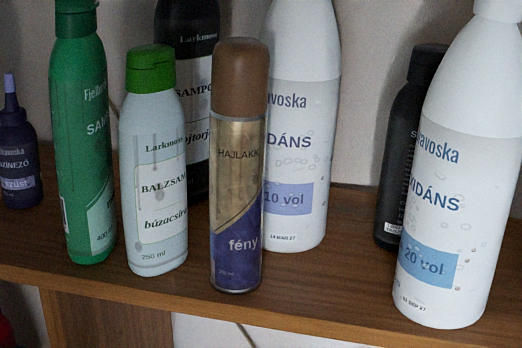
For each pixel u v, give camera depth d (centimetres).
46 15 63.4
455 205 47.5
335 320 52.5
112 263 53.1
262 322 52.4
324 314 52.9
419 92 55.0
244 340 87.6
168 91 46.1
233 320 52.4
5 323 76.1
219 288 52.4
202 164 62.2
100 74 45.6
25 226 55.1
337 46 51.9
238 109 44.2
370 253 62.2
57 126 44.8
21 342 89.2
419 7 63.9
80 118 44.9
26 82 67.6
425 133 46.5
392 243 62.0
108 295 51.3
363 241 63.9
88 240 50.5
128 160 46.1
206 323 86.2
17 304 85.3
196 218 61.8
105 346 63.5
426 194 48.1
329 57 51.0
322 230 60.7
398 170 57.9
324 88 51.9
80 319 56.9
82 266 51.9
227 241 49.9
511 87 43.9
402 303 53.8
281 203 56.1
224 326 86.4
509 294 60.6
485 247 50.3
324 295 55.1
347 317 53.1
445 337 53.3
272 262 57.8
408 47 66.2
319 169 56.1
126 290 51.0
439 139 45.6
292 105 51.3
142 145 45.7
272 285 54.9
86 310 58.0
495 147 45.3
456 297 52.0
